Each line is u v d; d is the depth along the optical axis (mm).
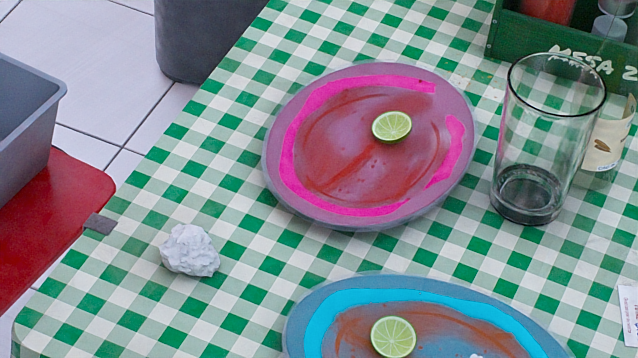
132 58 2819
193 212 1500
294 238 1489
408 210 1506
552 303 1463
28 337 1369
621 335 1443
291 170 1536
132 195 1508
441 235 1513
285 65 1674
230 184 1533
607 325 1451
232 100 1624
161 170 1538
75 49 2820
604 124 1517
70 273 1428
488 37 1704
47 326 1380
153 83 2775
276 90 1643
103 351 1366
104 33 2862
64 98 2722
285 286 1444
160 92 2760
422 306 1429
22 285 1800
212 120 1598
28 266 1822
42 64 2781
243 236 1484
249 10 2628
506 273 1485
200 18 2661
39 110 1837
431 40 1731
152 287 1426
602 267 1504
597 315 1458
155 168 1539
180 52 2722
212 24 2665
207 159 1556
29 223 1871
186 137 1576
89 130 2670
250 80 1650
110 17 2897
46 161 1934
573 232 1535
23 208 1888
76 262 1438
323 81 1632
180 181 1529
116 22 2889
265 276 1450
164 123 2702
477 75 1695
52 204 1898
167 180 1528
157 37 2740
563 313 1456
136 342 1377
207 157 1558
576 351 1423
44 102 1899
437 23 1755
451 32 1745
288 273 1456
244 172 1548
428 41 1729
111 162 2623
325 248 1484
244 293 1432
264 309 1421
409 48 1717
